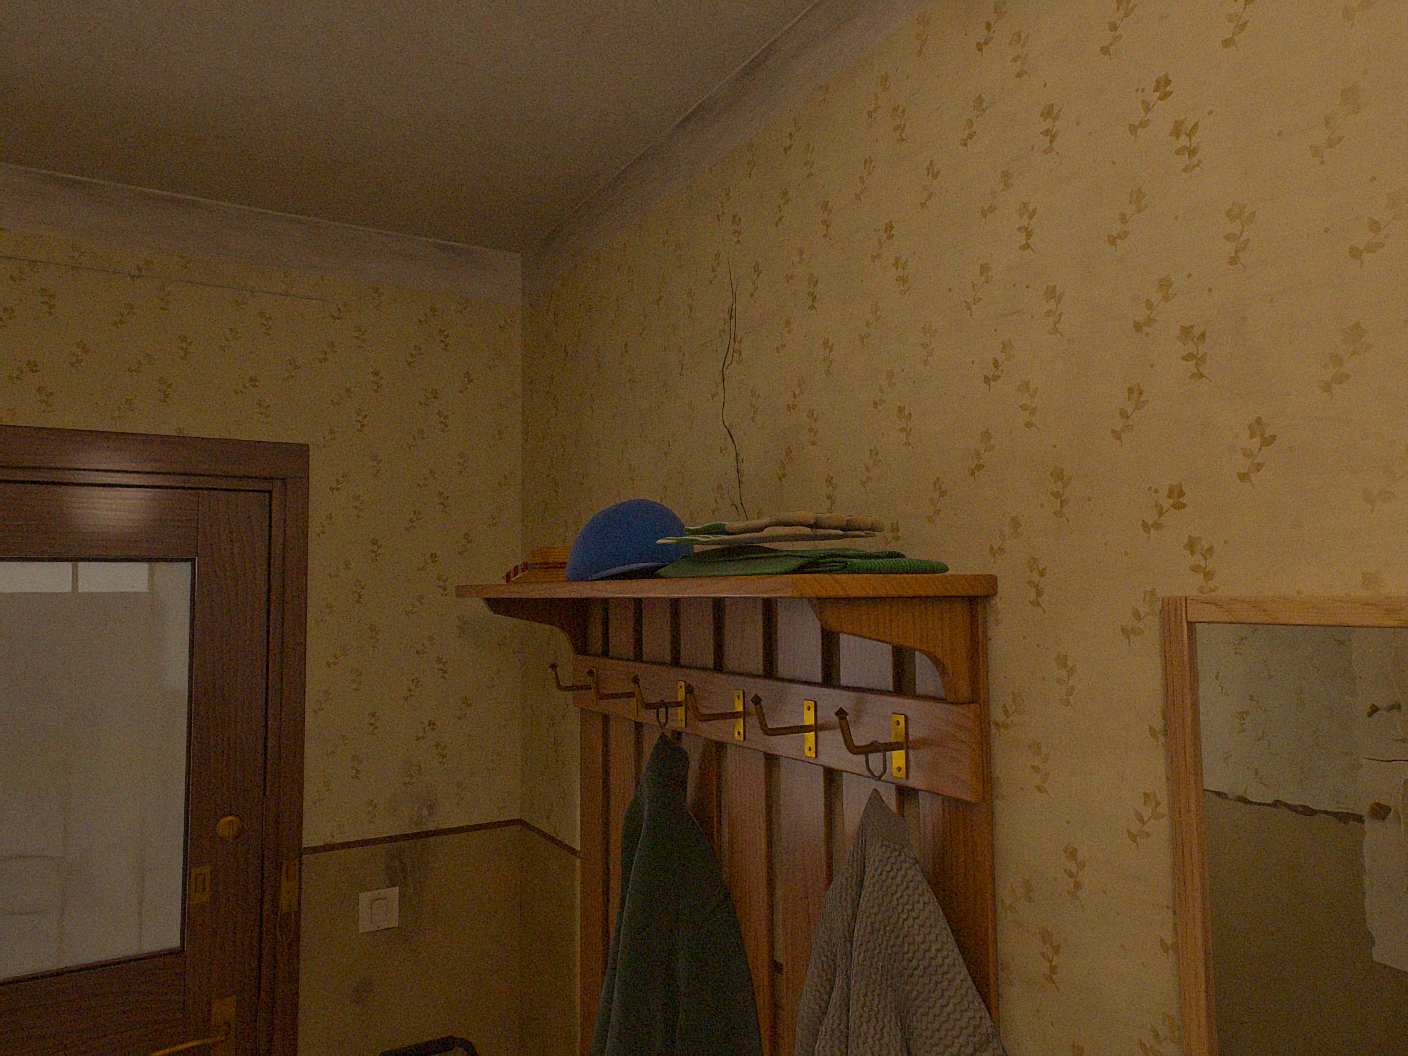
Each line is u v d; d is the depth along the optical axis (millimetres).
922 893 1025
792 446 1354
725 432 1506
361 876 2053
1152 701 876
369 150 1769
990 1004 1004
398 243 2167
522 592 1505
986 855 1012
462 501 2204
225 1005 1919
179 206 1958
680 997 1448
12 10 1354
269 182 1904
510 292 2290
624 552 1354
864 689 1172
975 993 992
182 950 1896
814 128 1328
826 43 1309
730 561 1154
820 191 1313
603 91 1566
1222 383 828
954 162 1101
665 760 1482
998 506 1033
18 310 1817
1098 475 929
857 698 1167
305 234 2072
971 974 1026
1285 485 782
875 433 1205
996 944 1010
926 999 986
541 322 2187
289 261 2053
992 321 1047
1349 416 743
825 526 1042
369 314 2127
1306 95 777
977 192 1070
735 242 1494
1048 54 993
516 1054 2194
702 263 1578
